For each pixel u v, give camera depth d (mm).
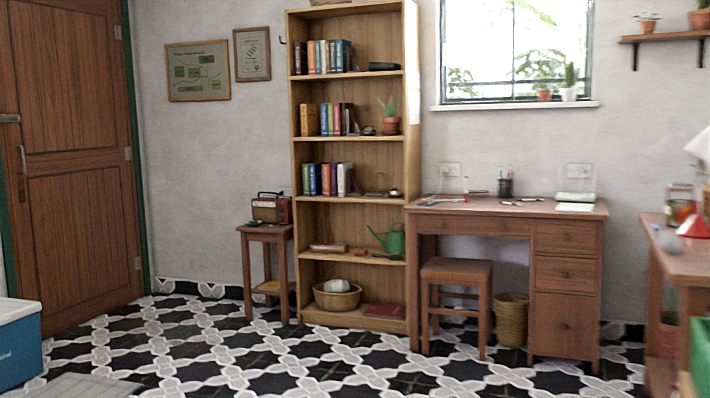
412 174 3159
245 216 3803
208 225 3919
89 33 3528
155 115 3941
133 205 3926
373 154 3407
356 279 3568
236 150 3753
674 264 1656
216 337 3273
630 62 2866
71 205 3440
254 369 2849
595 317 2657
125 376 2811
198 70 3747
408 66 3025
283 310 3417
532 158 3100
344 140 3178
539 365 2807
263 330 3359
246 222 3467
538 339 2766
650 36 2670
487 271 2862
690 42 2762
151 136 3979
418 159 3269
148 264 4058
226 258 3906
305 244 3481
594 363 2689
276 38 3533
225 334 3314
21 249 3142
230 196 3822
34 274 3222
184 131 3876
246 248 3449
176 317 3616
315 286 3516
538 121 3061
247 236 3440
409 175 3104
